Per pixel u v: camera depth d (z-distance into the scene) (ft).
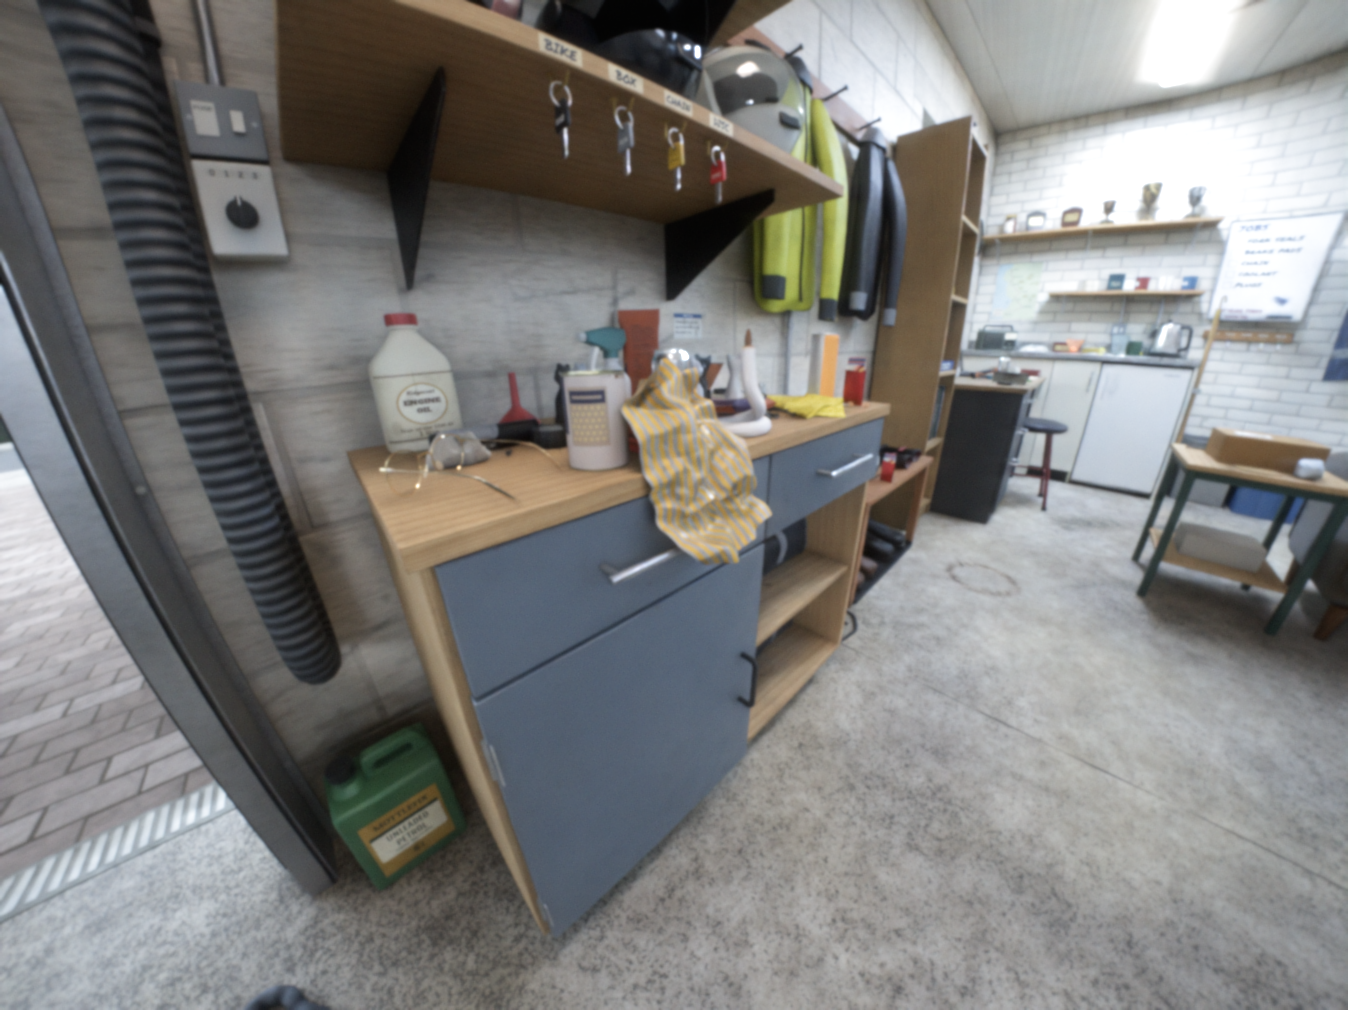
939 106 6.094
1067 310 8.827
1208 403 7.344
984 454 6.524
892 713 3.361
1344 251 5.412
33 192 1.147
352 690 2.421
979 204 5.504
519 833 1.482
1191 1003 1.492
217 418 1.321
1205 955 1.626
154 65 1.173
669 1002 1.780
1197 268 6.912
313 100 1.247
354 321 1.990
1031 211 8.770
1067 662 3.706
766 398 2.322
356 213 1.869
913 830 2.470
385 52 1.076
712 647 2.078
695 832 2.571
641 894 2.246
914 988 1.739
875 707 3.434
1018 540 6.177
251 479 1.446
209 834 2.461
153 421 1.567
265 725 2.103
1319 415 6.087
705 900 2.203
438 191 2.076
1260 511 6.361
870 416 2.739
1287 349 6.216
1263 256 6.112
